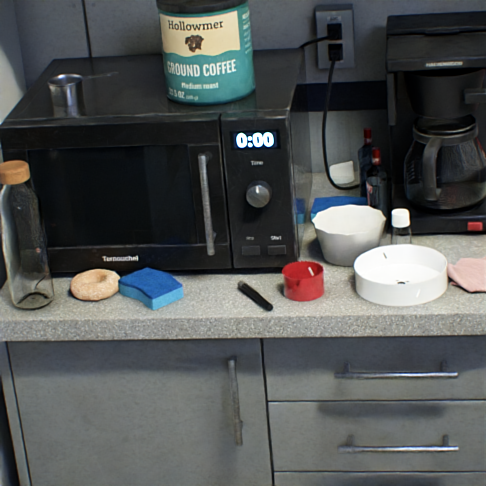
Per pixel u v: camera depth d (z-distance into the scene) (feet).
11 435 8.233
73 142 7.302
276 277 7.481
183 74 7.297
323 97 8.655
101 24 8.633
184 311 7.194
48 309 7.352
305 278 7.120
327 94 8.247
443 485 7.530
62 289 7.569
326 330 7.055
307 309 7.097
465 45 7.541
